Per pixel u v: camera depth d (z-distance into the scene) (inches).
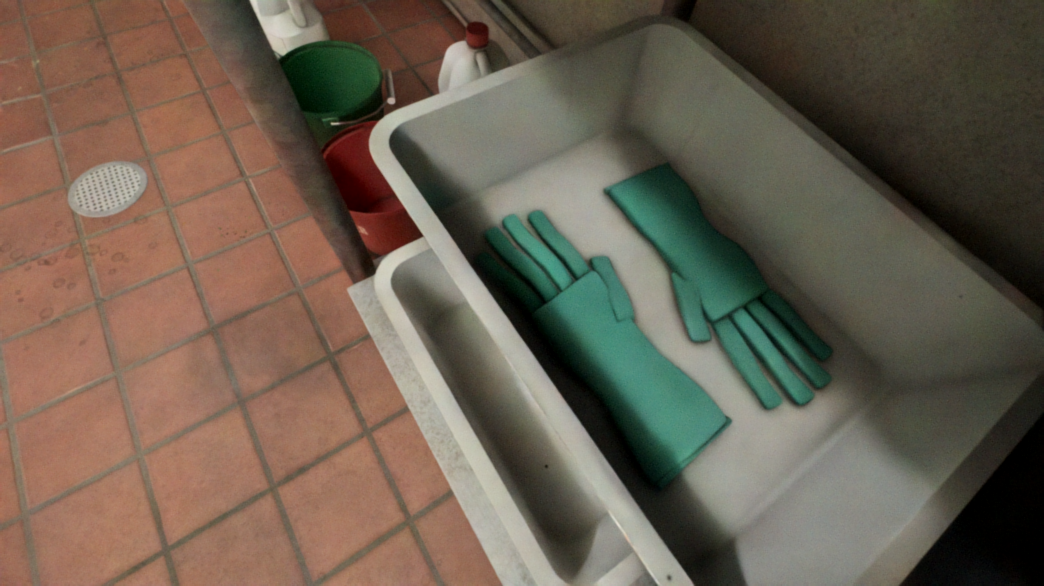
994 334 14.66
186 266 33.76
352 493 27.57
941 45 17.51
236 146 39.36
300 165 16.58
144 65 43.12
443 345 22.54
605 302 17.99
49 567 24.82
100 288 32.48
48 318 31.21
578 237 19.95
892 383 17.57
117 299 32.19
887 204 15.66
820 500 13.77
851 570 10.53
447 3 50.03
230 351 31.05
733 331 17.79
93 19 45.61
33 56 42.64
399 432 29.39
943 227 20.34
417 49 46.96
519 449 20.52
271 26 38.70
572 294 17.92
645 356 16.89
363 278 24.76
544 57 17.81
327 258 34.91
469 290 12.85
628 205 20.15
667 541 14.68
